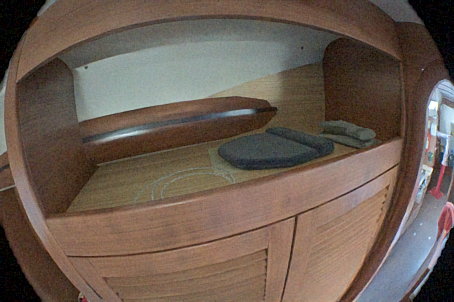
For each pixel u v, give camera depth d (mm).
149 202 206
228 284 273
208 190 224
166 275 244
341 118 592
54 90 244
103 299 223
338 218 319
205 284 269
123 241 201
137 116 456
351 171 279
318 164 256
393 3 145
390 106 378
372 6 203
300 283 349
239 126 577
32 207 147
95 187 341
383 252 409
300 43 519
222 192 219
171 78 461
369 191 320
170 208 206
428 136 1511
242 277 281
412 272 949
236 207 230
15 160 123
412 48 226
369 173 302
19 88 110
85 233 183
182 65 451
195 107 511
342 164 266
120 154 466
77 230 178
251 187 227
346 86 530
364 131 383
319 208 277
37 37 92
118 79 400
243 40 457
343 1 187
